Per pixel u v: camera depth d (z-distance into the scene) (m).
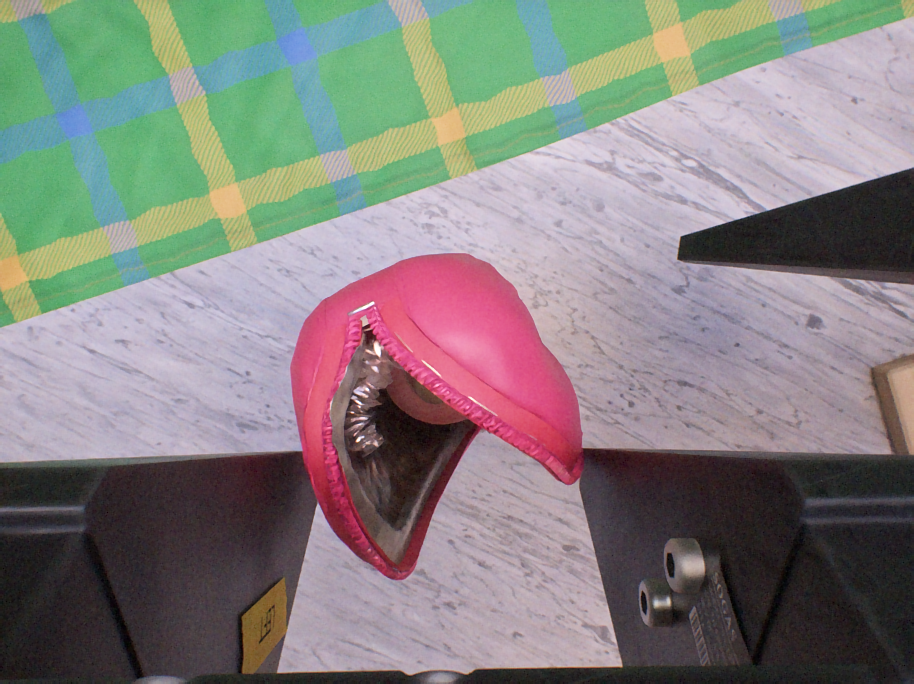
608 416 0.334
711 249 0.140
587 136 0.320
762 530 0.063
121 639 0.061
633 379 0.332
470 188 0.323
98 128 0.320
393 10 0.313
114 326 0.331
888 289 0.327
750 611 0.066
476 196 0.323
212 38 0.315
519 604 0.344
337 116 0.319
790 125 0.319
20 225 0.325
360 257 0.326
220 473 0.086
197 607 0.078
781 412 0.333
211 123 0.319
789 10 0.313
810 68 0.316
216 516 0.084
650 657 0.099
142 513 0.064
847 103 0.318
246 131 0.320
